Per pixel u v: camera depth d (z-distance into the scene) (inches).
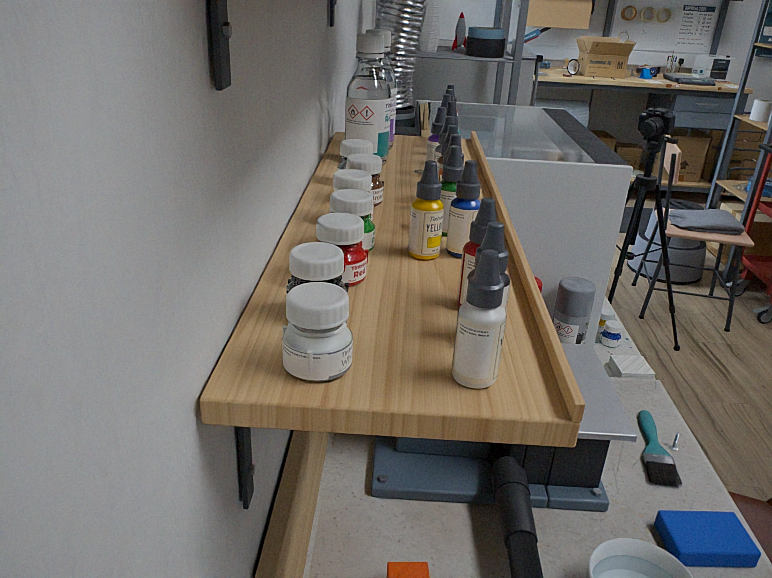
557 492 32.89
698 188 194.80
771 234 138.91
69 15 7.76
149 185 10.59
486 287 13.45
